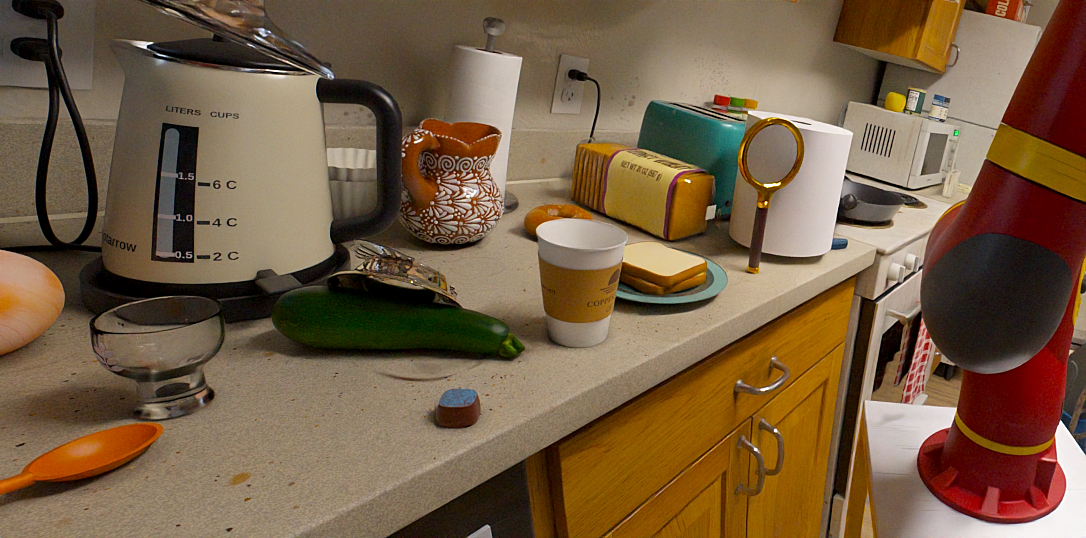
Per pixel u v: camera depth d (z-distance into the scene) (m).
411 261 0.280
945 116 2.072
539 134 0.730
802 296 0.762
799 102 1.712
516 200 0.612
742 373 0.654
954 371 2.460
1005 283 0.390
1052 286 0.404
